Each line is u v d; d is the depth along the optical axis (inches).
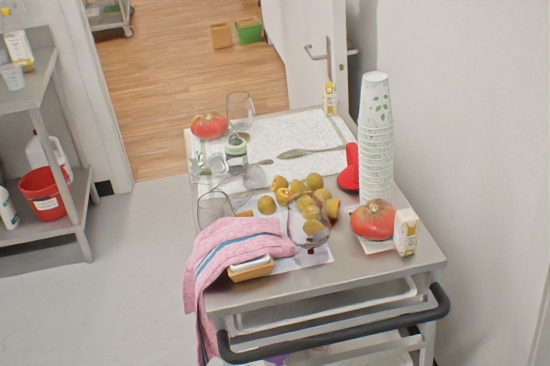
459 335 66.99
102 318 95.48
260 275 47.44
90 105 114.56
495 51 47.08
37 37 104.71
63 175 105.92
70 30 105.53
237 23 195.02
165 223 115.68
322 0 76.79
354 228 49.36
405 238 46.52
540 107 42.35
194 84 172.17
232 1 239.98
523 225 47.96
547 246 44.05
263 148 64.82
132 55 198.25
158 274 103.15
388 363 59.12
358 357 52.27
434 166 64.68
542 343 49.35
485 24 47.83
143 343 90.08
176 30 215.88
